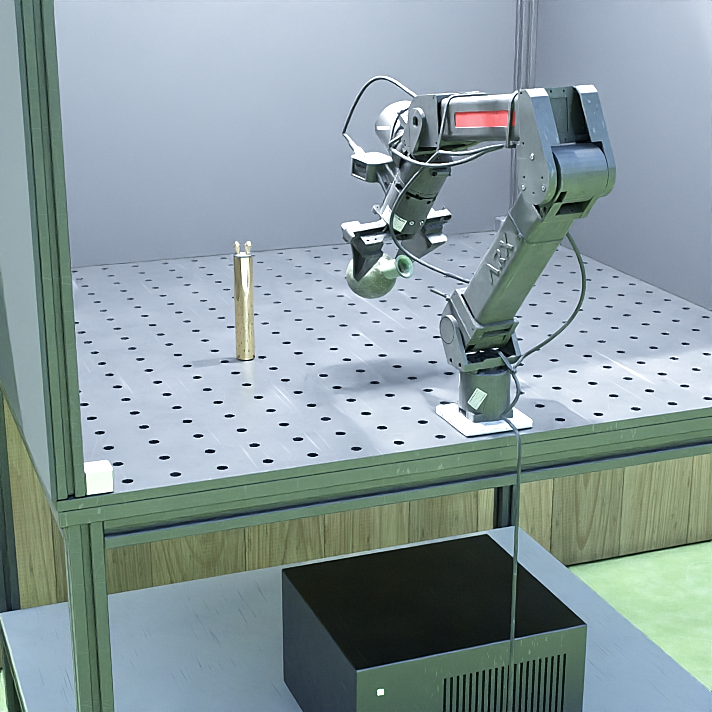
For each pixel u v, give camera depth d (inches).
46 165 52.05
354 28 94.77
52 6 50.20
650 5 84.82
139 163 92.11
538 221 56.57
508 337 63.47
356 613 79.34
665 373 71.33
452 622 78.33
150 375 71.00
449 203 101.26
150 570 108.26
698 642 110.38
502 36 98.92
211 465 59.43
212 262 93.97
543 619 78.66
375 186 98.75
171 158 92.80
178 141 92.63
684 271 84.55
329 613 79.35
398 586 82.52
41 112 51.42
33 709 84.19
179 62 91.12
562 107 56.04
